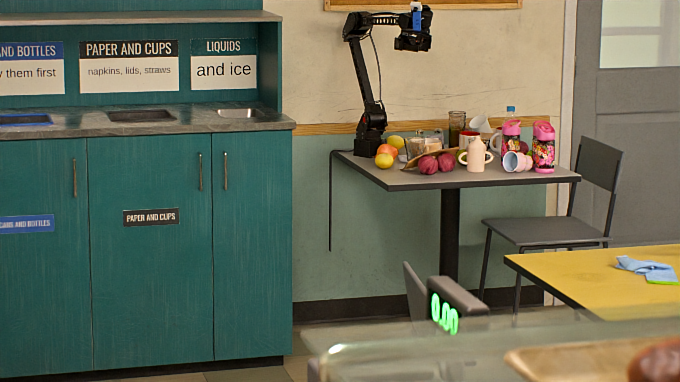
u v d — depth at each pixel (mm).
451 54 5665
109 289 4893
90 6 5211
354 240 5702
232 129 4883
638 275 3678
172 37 5318
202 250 4957
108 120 4929
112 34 5254
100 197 4819
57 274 4832
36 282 4818
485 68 5717
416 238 5775
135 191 4849
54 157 4749
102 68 5265
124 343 4947
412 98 5657
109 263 4875
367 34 5417
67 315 4871
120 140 4799
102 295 4891
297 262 5654
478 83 5722
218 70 5387
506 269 5916
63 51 5217
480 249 5864
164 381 5021
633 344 1128
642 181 6025
